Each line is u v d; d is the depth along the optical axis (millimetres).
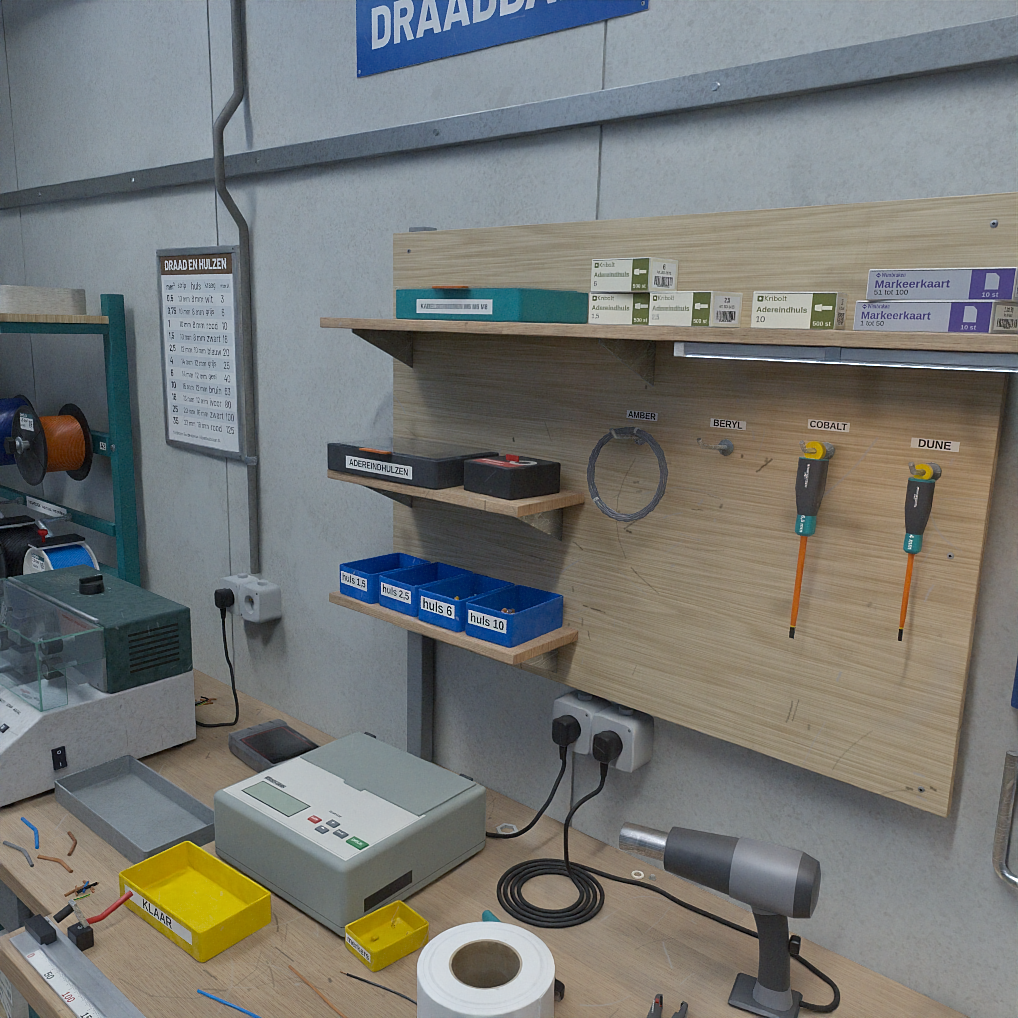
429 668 1668
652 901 1319
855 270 1038
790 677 1158
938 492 1011
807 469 1054
